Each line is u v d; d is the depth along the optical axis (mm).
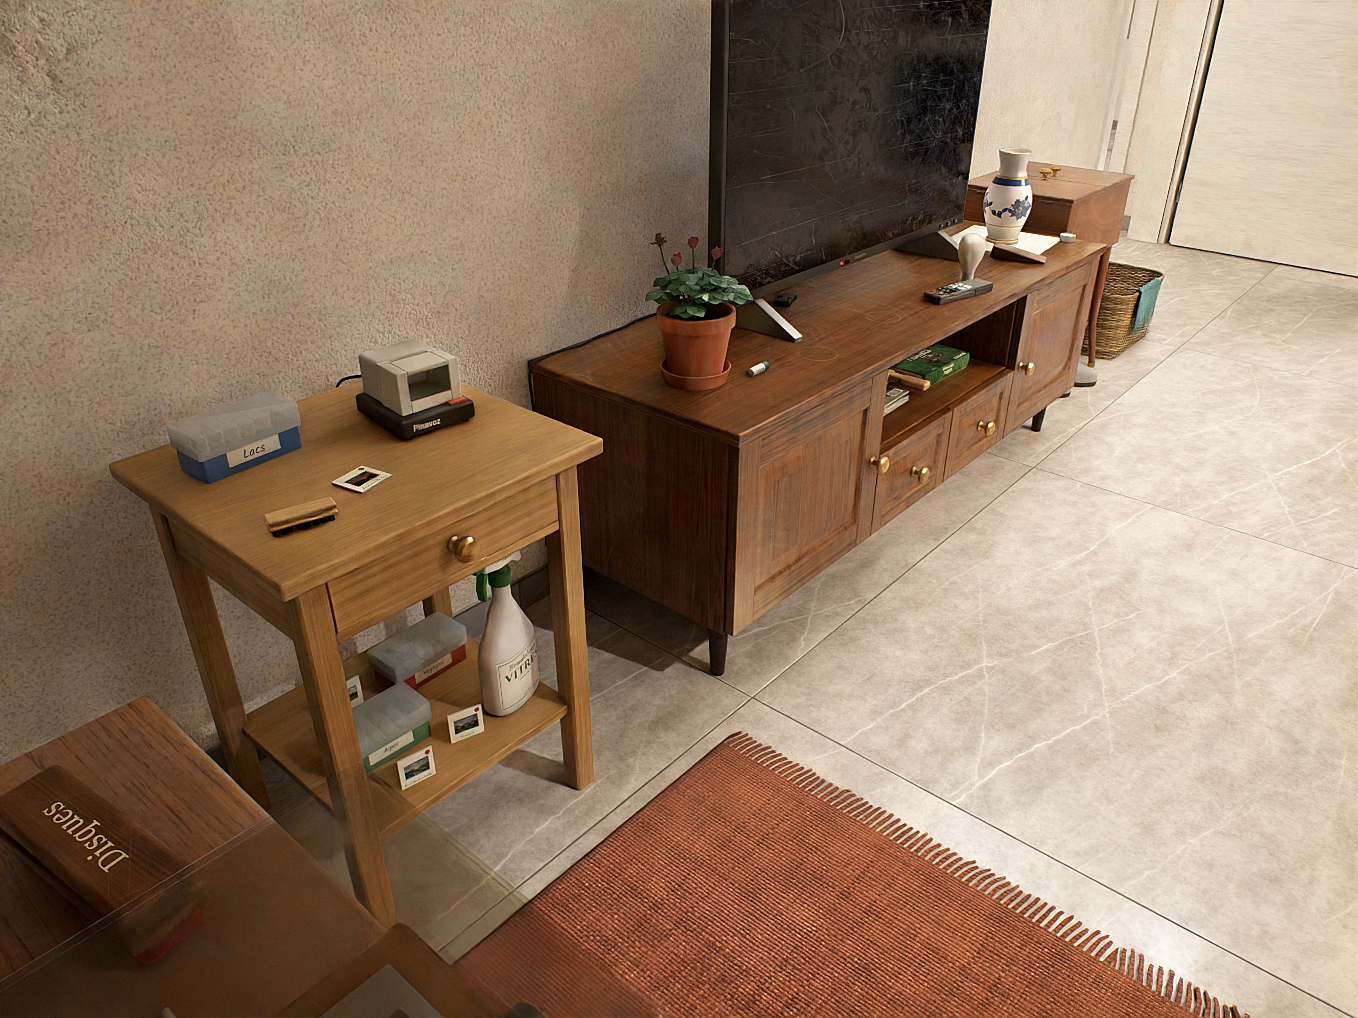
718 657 1778
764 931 1323
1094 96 3393
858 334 1874
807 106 1784
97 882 401
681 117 1879
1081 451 2620
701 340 1584
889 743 1647
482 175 1577
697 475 1587
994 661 1838
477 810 1517
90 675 1350
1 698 1267
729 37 1570
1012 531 2255
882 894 1374
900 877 1400
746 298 1573
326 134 1357
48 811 435
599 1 1640
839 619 1956
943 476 2167
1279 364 3191
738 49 1595
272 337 1395
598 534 1822
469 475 1191
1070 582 2070
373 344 1526
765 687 1775
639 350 1798
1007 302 2097
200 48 1197
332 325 1461
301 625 1051
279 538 1062
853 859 1429
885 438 1951
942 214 2317
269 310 1378
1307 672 1805
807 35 1718
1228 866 1417
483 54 1505
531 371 1734
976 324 2302
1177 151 4352
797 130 1785
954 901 1364
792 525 1716
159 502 1140
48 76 1086
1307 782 1561
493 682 1416
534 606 1996
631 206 1856
